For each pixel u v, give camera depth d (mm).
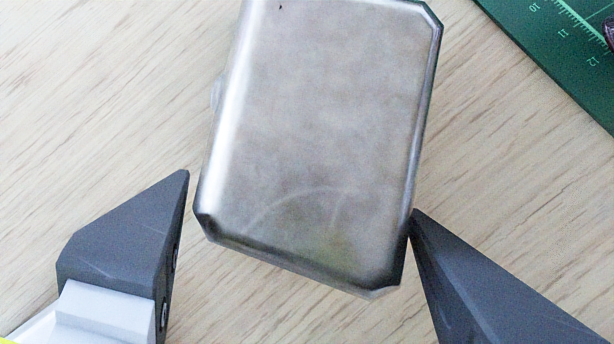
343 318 172
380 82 128
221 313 180
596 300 160
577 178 167
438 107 178
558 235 165
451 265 116
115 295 106
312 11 135
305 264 124
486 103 176
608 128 165
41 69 212
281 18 136
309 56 133
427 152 176
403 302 169
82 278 110
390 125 126
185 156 193
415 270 170
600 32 171
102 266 110
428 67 127
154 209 135
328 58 132
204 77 197
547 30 174
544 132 171
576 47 171
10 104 212
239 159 132
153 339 106
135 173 196
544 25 174
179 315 182
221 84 147
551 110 171
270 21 137
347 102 129
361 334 170
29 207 202
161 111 198
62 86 209
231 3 201
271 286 178
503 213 169
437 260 119
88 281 109
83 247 116
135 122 200
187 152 193
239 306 179
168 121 197
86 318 102
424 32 128
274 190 128
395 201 122
